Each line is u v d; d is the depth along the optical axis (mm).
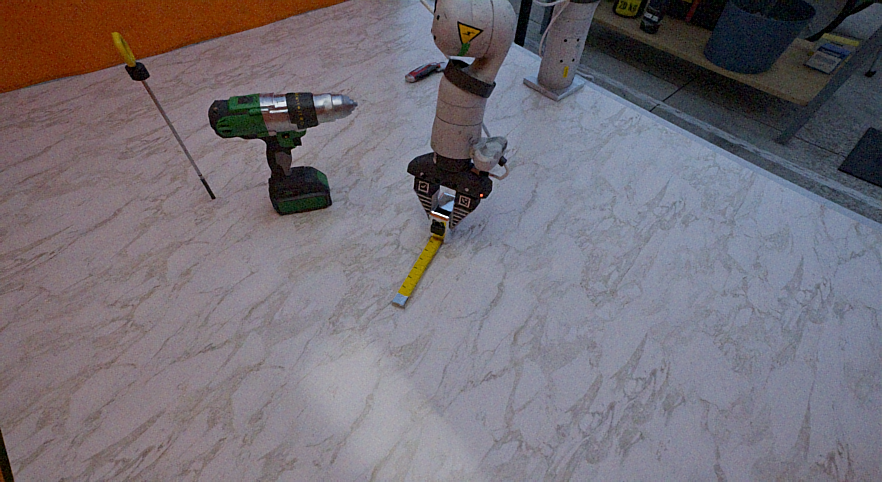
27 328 607
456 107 551
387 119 962
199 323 623
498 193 827
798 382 610
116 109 938
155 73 1037
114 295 646
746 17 1987
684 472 528
